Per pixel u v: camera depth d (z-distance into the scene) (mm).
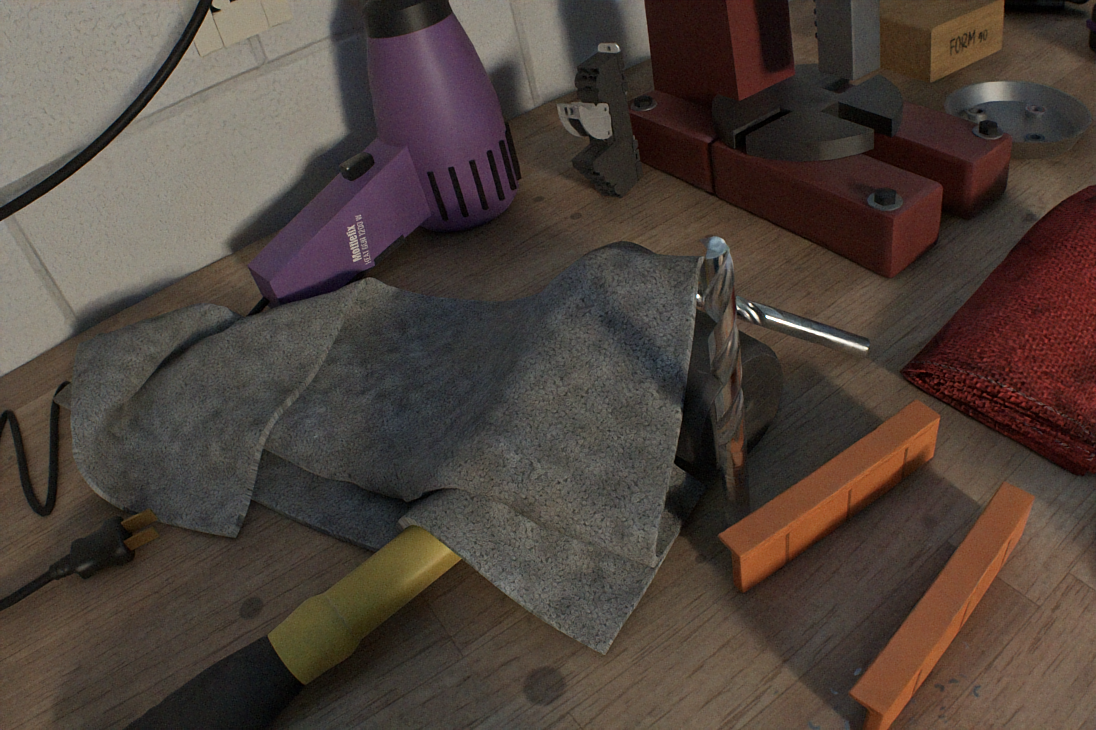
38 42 430
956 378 308
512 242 493
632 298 313
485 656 272
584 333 312
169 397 398
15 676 290
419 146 472
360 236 472
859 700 208
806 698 235
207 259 557
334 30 539
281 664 253
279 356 404
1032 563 252
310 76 544
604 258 327
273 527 340
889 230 374
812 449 318
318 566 318
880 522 282
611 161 490
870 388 337
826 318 380
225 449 362
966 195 409
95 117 470
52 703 277
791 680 241
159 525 353
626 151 502
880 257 388
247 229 566
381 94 465
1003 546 236
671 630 266
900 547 272
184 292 530
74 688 283
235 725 240
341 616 265
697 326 307
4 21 413
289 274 447
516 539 283
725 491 284
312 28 530
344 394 385
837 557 275
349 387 389
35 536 360
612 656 263
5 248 468
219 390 390
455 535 277
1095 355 295
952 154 405
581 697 252
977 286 374
